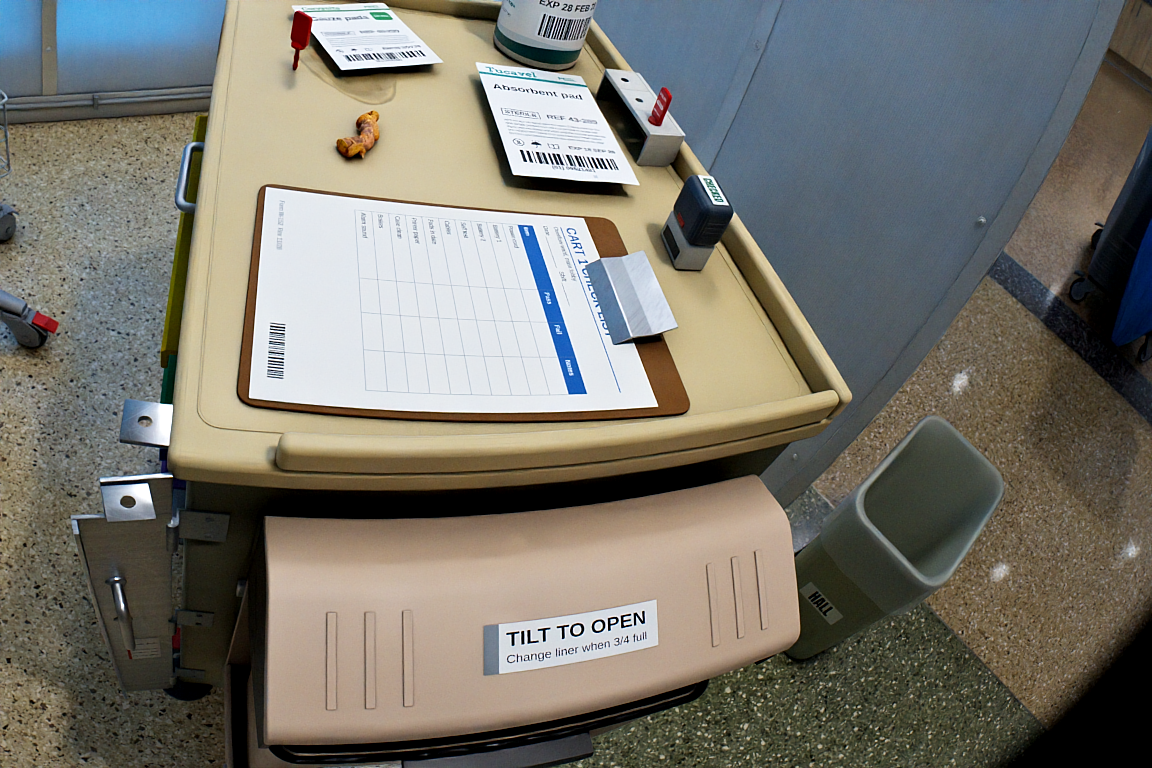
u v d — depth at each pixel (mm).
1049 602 655
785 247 1139
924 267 882
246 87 763
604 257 599
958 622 734
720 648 314
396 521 402
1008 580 782
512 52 917
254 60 815
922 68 917
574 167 691
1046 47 719
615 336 508
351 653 312
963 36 851
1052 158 697
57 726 641
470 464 391
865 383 944
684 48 1366
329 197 621
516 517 411
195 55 2167
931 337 845
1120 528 737
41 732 622
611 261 577
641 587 353
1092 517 831
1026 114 745
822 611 768
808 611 795
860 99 1021
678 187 716
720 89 1287
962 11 853
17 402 1210
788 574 353
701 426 410
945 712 522
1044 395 1329
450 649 319
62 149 1950
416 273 552
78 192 1810
